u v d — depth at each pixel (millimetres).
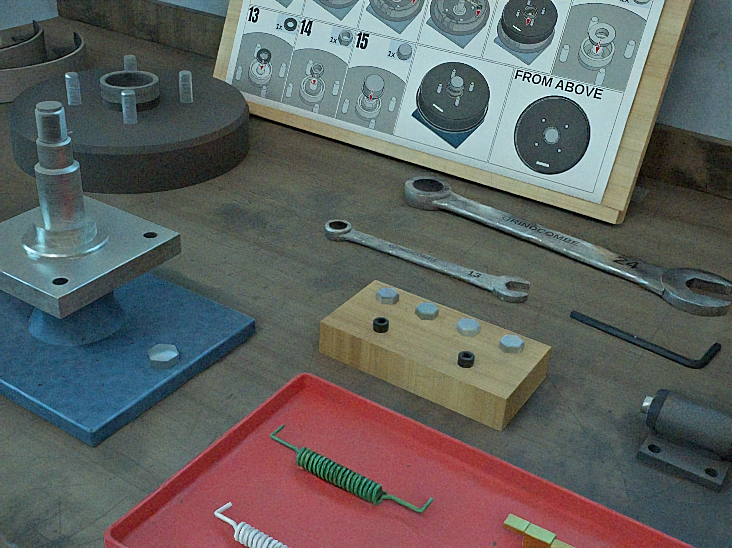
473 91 811
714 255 719
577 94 765
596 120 759
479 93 808
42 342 548
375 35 856
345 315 571
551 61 775
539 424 525
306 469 472
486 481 478
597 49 755
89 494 458
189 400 527
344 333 556
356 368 563
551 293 655
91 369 528
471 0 807
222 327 573
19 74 915
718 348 597
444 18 821
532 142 787
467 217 744
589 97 760
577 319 624
